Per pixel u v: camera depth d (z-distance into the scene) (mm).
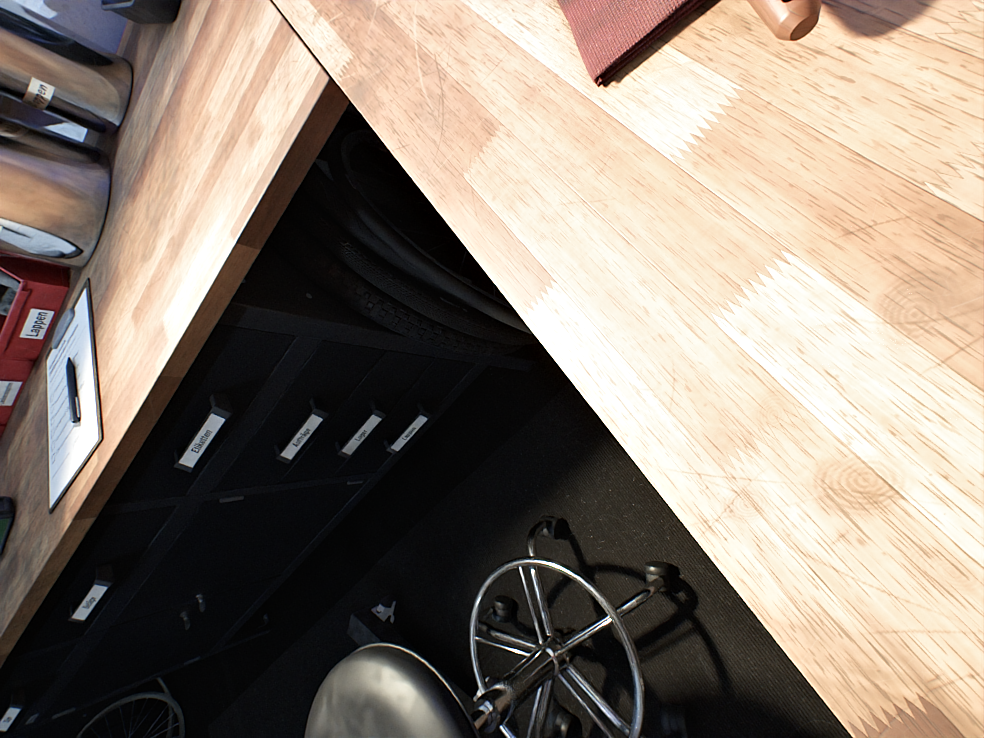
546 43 289
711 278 216
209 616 1349
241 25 562
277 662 1713
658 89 243
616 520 1056
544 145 280
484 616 1104
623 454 1065
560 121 276
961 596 159
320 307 726
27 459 881
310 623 1639
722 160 220
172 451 746
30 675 1047
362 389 901
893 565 169
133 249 693
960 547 160
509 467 1238
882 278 180
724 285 212
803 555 183
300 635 1663
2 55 677
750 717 870
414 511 1420
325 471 1068
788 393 193
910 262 176
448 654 1277
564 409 1166
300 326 689
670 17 235
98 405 686
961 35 177
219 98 575
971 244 168
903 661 165
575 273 257
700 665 925
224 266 519
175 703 2060
